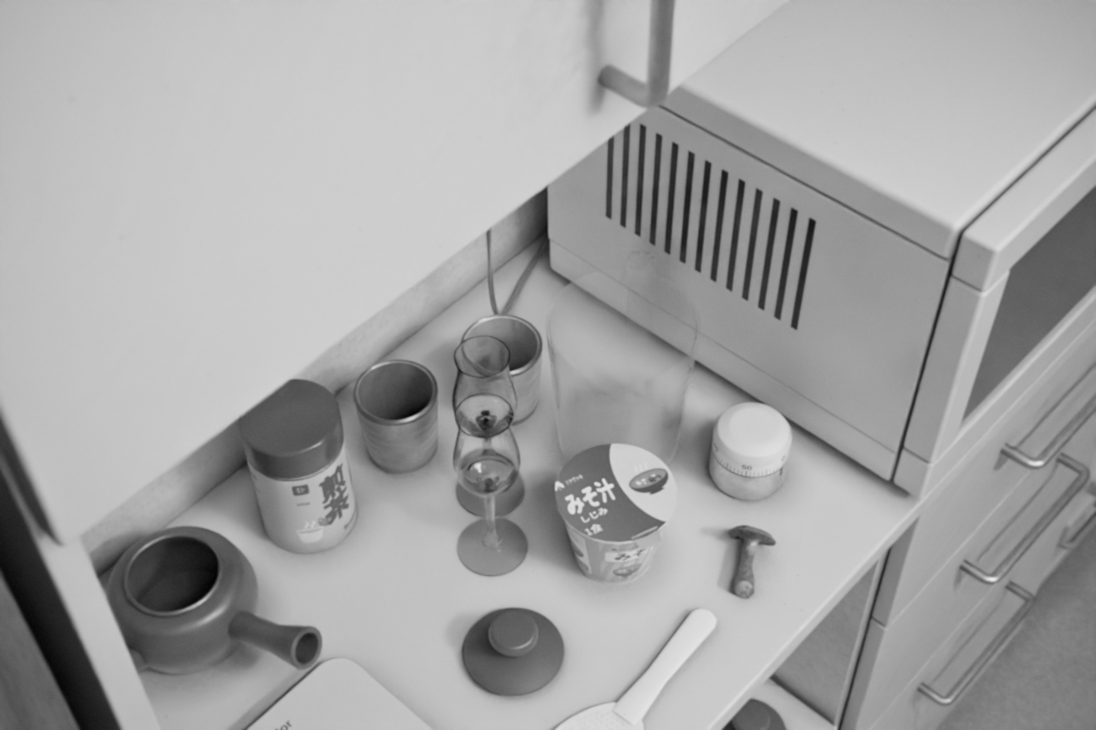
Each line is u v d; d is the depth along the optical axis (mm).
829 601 1195
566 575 1212
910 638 1531
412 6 604
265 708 1143
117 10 496
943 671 1784
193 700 1149
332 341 683
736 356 1295
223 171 572
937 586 1496
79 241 536
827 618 1463
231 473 1286
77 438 590
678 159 1193
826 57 1152
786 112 1113
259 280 622
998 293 1076
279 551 1233
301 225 623
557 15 683
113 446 608
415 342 1377
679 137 1177
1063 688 2095
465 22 635
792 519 1243
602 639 1174
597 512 1149
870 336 1159
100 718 784
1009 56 1146
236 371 642
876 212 1076
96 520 625
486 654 1155
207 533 1168
